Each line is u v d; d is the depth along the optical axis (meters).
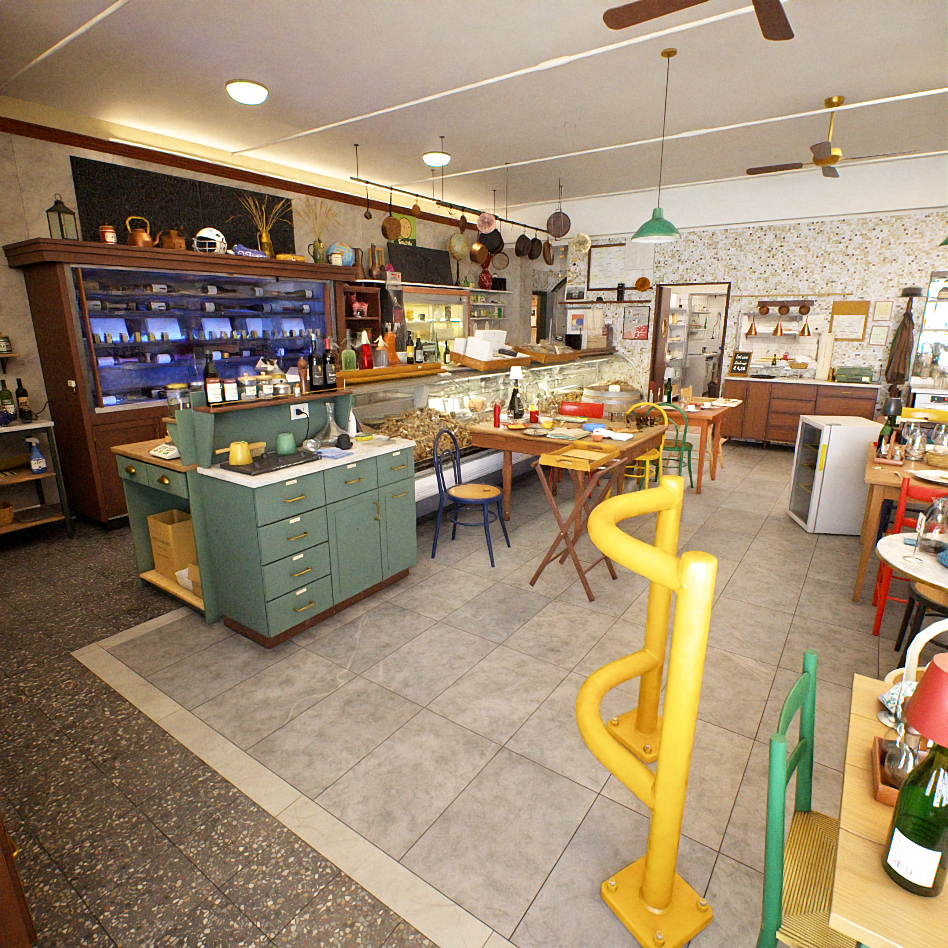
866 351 6.729
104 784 2.006
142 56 3.670
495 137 5.375
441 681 2.593
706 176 6.818
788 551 4.040
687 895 1.583
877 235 6.433
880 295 6.536
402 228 7.303
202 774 2.055
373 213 6.948
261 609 2.762
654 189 7.511
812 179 6.558
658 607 2.059
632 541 1.469
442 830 1.829
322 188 6.234
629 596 3.390
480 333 5.663
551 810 1.904
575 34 3.421
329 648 2.856
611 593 3.428
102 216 4.573
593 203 8.089
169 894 1.618
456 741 2.221
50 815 1.876
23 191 4.149
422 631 3.012
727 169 6.495
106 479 4.325
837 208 6.481
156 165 4.865
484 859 1.729
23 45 3.491
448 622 3.101
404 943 1.492
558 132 5.230
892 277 6.436
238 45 3.540
